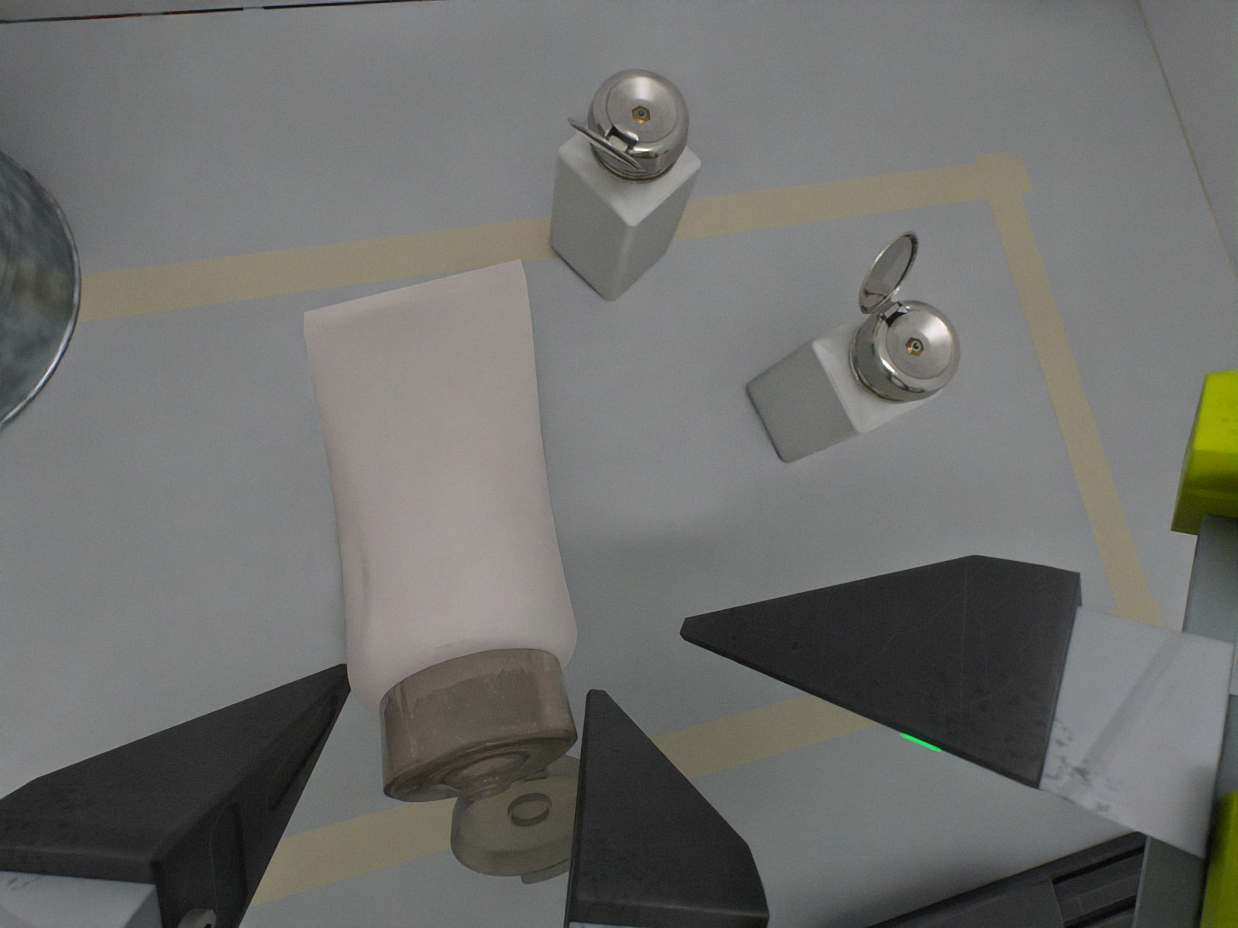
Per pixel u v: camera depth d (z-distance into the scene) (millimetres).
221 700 313
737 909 78
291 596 325
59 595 309
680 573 357
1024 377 412
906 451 391
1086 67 462
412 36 385
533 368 180
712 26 419
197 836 83
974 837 359
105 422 325
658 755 112
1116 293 434
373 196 365
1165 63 470
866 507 381
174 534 321
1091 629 74
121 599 313
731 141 407
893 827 353
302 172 361
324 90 371
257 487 331
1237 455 73
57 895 73
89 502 318
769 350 388
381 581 120
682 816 95
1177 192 456
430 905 312
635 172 273
